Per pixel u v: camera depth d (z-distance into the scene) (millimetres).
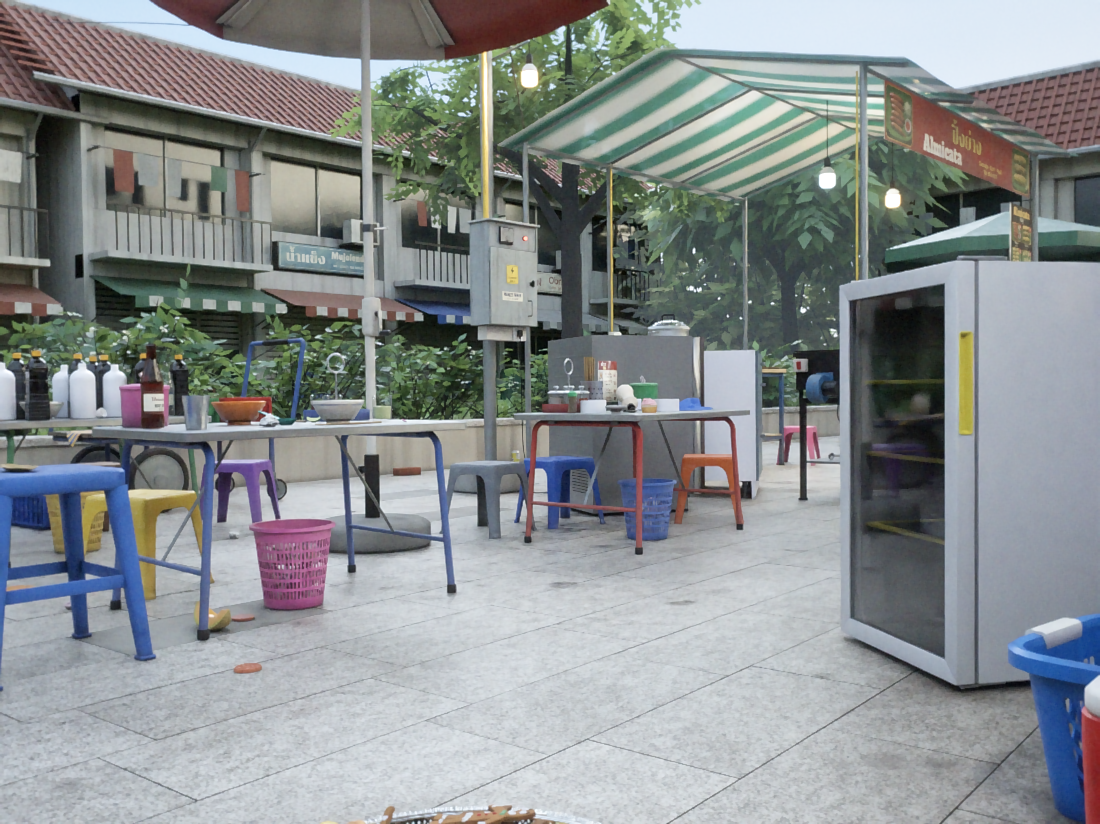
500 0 4568
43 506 4673
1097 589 2097
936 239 9869
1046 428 2064
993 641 2053
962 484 2030
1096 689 923
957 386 2023
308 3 4641
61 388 4112
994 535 2047
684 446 5104
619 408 3906
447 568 3110
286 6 4653
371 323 4047
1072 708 1568
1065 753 1431
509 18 4688
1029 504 2061
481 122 6199
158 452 5272
